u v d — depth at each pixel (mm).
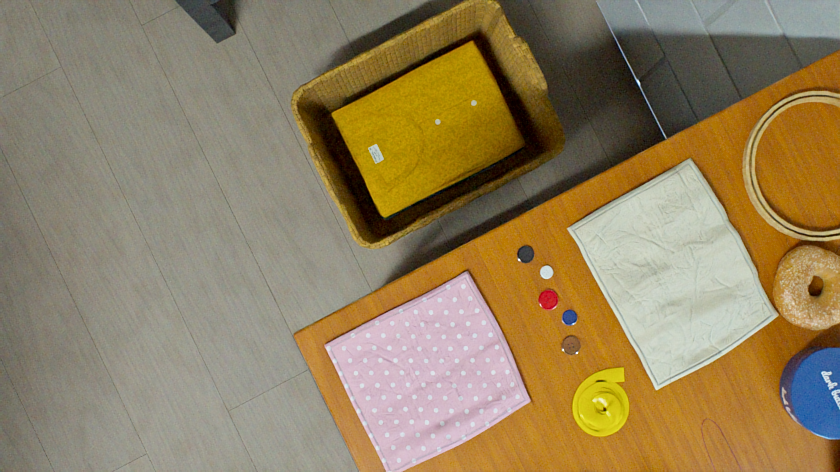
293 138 1658
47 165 1658
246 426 1639
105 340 1646
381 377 891
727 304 887
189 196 1655
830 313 868
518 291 897
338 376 895
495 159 1550
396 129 1525
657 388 884
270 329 1645
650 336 888
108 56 1665
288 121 1659
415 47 1541
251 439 1638
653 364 889
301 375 1642
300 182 1655
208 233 1652
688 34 1324
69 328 1647
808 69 904
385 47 1470
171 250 1651
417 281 898
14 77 1664
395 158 1523
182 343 1645
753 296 893
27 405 1642
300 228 1651
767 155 901
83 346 1646
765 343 894
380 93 1530
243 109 1660
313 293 1647
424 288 898
